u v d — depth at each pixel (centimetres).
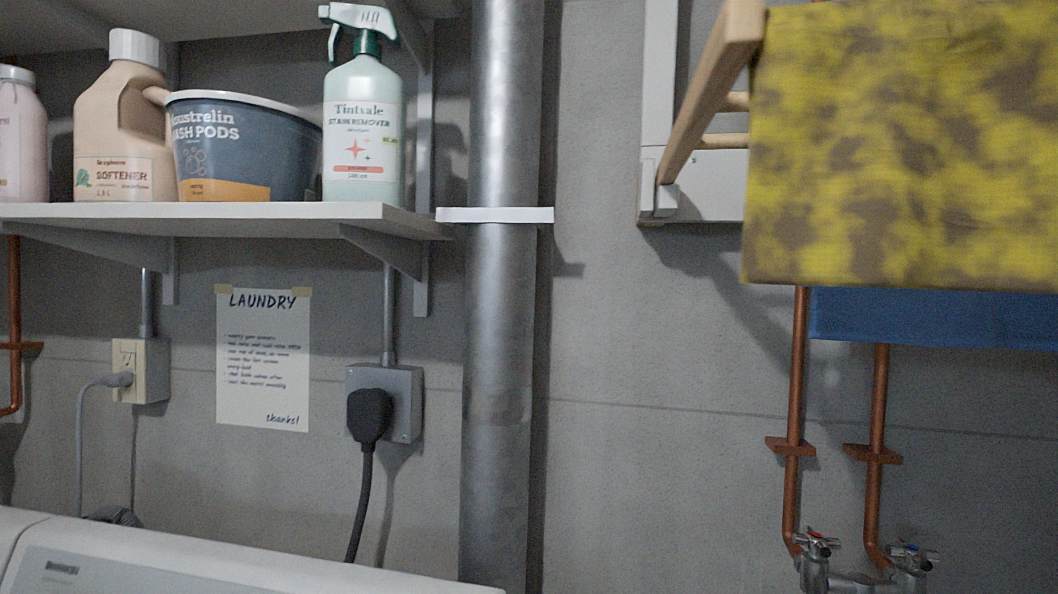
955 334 37.2
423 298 73.2
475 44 61.7
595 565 70.4
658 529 68.4
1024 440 58.9
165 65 67.0
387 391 71.4
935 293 38.0
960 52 21.7
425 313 73.2
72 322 89.0
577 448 70.3
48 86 88.1
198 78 81.4
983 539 60.2
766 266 23.3
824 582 52.7
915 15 21.8
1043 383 58.3
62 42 78.2
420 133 72.3
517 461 62.9
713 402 66.2
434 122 73.0
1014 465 59.2
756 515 65.6
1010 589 59.8
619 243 68.0
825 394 63.3
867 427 62.4
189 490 84.9
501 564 62.6
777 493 64.9
